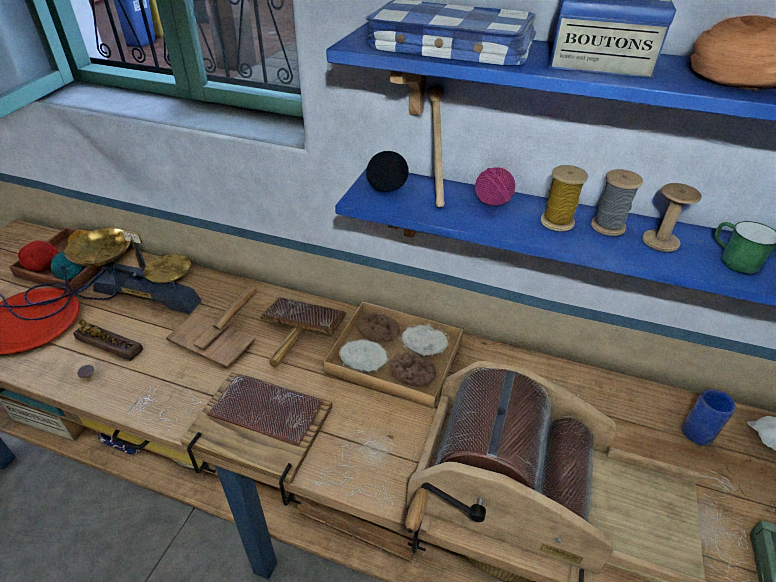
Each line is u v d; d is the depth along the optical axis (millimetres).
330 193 1379
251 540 1544
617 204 1020
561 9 809
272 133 1387
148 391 1321
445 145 1185
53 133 1598
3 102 1404
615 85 810
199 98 1511
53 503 1904
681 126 998
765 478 1161
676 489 1099
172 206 1616
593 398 1323
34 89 1493
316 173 1355
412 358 1352
